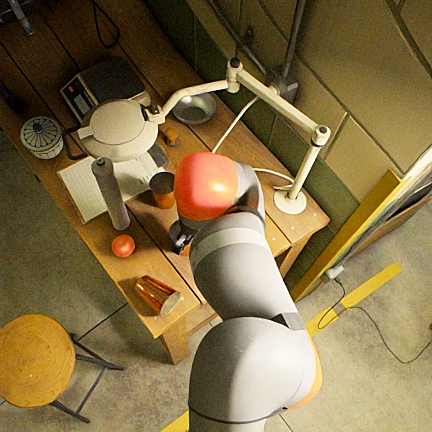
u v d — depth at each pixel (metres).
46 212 1.772
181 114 1.030
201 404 0.500
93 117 0.760
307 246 1.345
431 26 0.505
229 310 0.601
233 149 1.057
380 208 0.920
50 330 1.198
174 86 1.031
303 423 1.959
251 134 1.066
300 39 0.690
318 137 0.757
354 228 1.038
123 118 0.768
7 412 1.737
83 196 0.983
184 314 1.033
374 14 0.554
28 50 0.964
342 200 0.996
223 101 1.063
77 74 0.943
